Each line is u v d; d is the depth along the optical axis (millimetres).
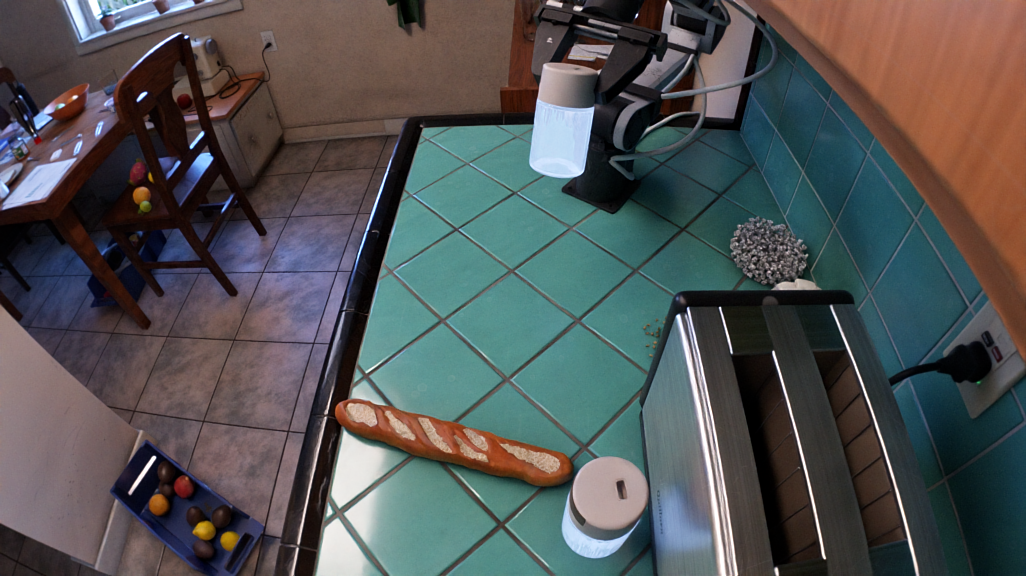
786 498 307
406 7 2048
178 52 1373
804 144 606
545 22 506
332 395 515
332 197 2238
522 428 492
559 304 596
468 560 405
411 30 2140
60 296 1904
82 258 1415
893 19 73
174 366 1630
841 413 322
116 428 1239
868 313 473
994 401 278
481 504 442
